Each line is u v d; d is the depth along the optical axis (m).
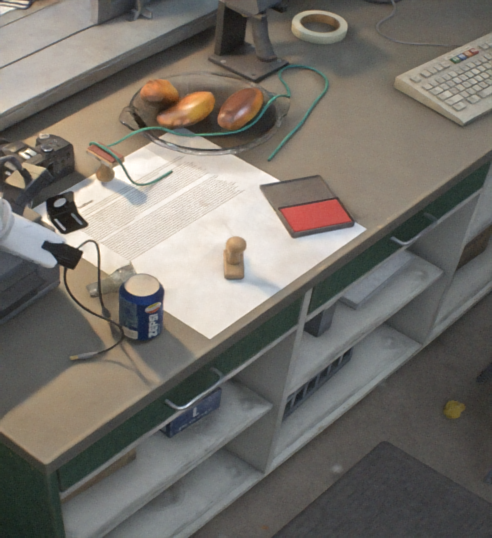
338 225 1.901
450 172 2.044
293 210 1.921
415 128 2.128
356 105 2.165
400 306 2.440
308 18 2.352
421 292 2.625
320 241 1.892
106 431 1.621
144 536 2.324
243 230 1.898
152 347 1.707
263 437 2.347
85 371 1.666
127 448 1.777
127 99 2.131
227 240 1.784
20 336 1.704
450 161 2.066
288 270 1.839
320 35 2.290
